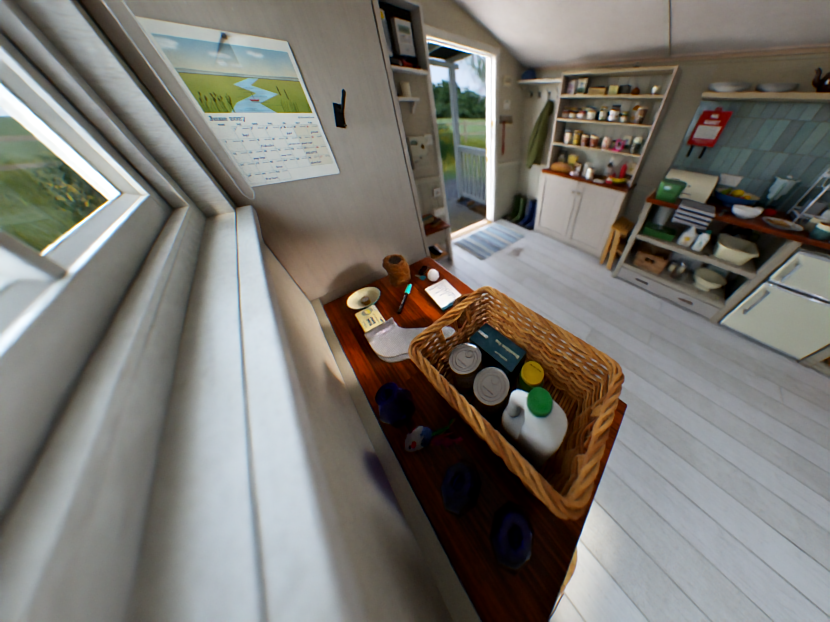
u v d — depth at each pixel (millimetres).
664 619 689
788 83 1217
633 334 1658
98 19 308
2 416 107
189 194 414
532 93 2497
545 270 2295
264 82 451
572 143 2343
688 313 1856
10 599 77
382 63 591
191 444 146
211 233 388
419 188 2094
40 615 77
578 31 1614
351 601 105
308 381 316
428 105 1816
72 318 159
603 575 759
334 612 98
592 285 2122
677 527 858
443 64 2718
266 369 191
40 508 95
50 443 114
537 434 289
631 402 1255
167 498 124
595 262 2454
